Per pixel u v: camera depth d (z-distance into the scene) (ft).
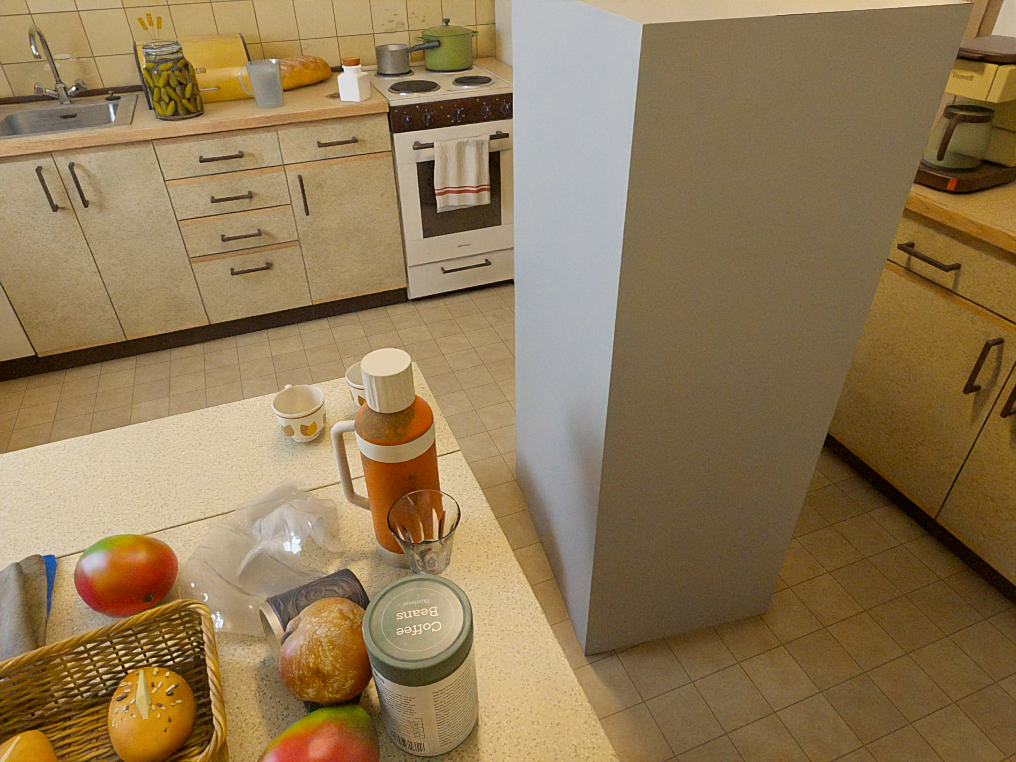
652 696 4.905
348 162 8.221
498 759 2.204
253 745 2.257
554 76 3.761
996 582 5.568
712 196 3.156
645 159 2.971
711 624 5.347
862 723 4.714
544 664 2.473
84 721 2.312
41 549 2.967
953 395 5.333
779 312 3.662
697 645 5.229
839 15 2.812
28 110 7.902
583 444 4.317
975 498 5.356
